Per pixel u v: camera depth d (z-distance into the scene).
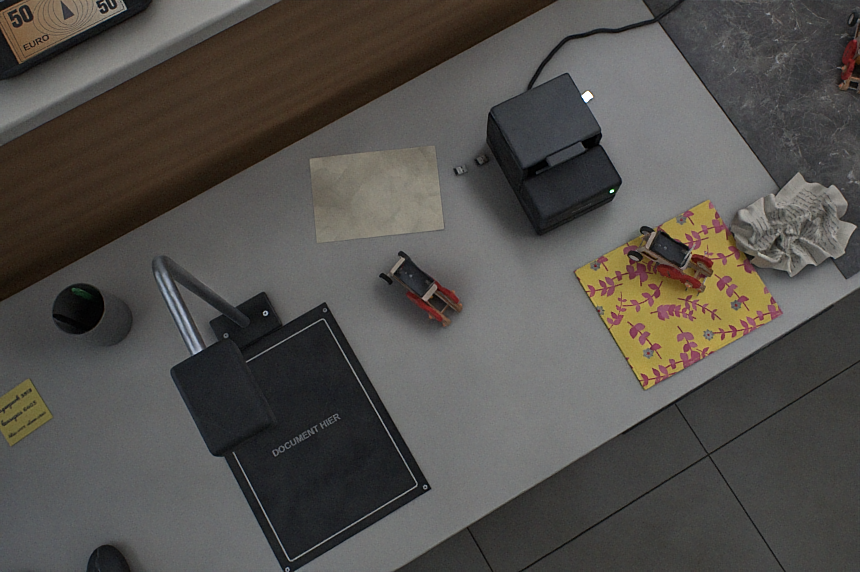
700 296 1.230
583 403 1.200
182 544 1.164
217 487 1.181
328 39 1.147
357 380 1.211
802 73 1.312
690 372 1.207
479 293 1.240
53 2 0.965
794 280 1.236
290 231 1.268
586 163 1.195
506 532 1.879
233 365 0.787
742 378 1.951
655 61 1.324
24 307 1.248
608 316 1.225
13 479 1.189
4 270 1.235
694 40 1.329
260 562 1.156
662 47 1.329
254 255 1.261
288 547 1.158
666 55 1.326
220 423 0.775
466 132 1.301
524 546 1.872
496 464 1.182
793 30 1.330
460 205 1.273
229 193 1.285
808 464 1.902
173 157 1.206
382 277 1.212
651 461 1.910
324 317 1.234
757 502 1.885
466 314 1.233
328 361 1.219
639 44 1.331
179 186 1.293
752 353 1.244
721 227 1.254
